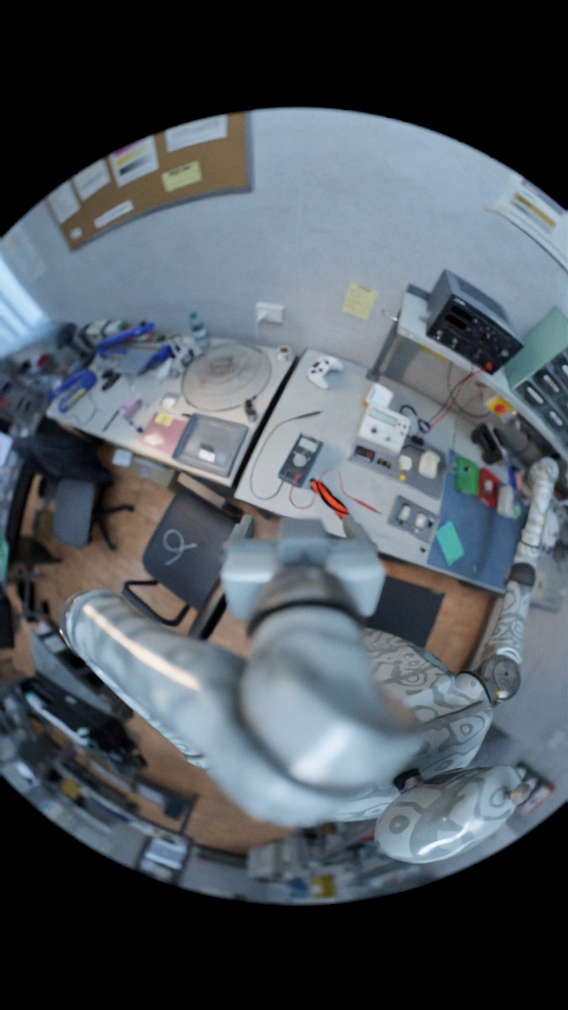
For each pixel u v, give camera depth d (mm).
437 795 56
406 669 330
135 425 798
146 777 940
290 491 731
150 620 125
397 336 666
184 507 1088
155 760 1055
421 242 266
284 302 674
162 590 1423
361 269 444
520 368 354
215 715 55
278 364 903
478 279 284
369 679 72
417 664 337
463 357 413
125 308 733
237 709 62
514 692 181
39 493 1228
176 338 894
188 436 826
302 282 560
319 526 156
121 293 611
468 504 789
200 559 1045
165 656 83
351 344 800
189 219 276
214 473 785
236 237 383
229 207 250
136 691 71
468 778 59
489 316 263
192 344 900
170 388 865
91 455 974
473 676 245
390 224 246
